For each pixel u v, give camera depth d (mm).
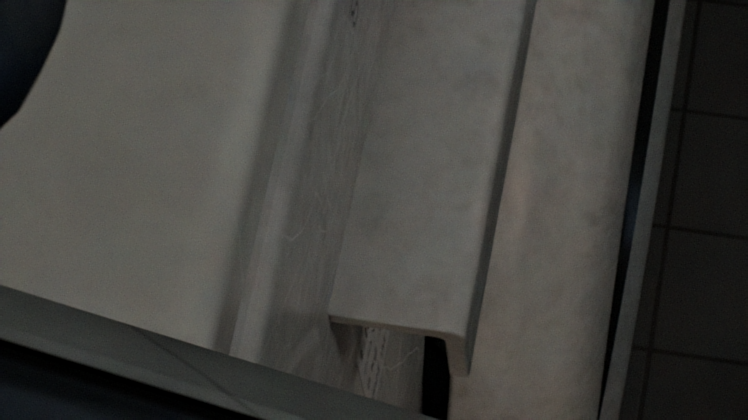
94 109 326
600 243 596
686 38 1664
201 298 313
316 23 360
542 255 588
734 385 1539
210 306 313
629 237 939
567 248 589
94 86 328
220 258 316
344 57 378
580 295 598
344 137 390
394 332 528
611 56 578
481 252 406
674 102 1641
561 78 574
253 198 327
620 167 595
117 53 330
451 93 417
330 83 368
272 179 348
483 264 413
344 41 376
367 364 486
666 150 1624
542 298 594
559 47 572
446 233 404
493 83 417
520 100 574
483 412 612
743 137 1624
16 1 84
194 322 311
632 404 1539
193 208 318
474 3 425
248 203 324
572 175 582
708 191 1607
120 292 313
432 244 403
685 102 1640
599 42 576
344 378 457
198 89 327
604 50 577
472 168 410
